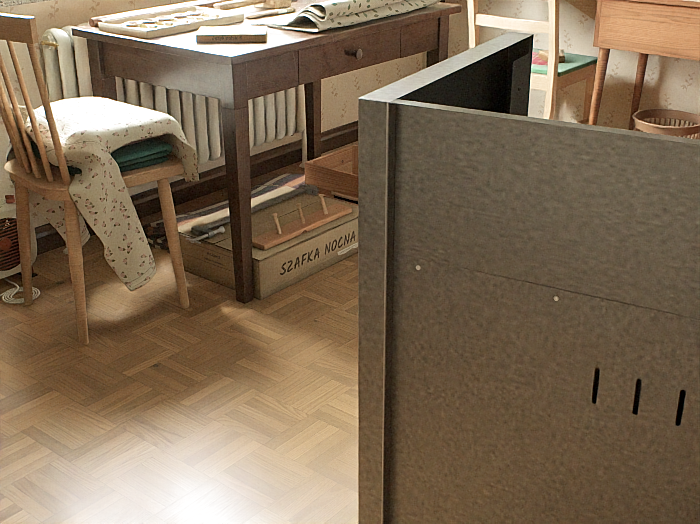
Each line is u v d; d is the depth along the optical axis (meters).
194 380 2.434
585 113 3.986
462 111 1.314
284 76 2.719
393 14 3.047
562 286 1.353
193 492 2.013
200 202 3.644
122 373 2.468
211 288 2.938
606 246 1.298
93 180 2.436
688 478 1.358
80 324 2.579
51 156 2.452
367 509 1.669
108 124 2.483
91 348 2.591
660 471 1.377
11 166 2.611
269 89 2.685
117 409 2.310
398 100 1.372
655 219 1.250
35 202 2.798
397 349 1.540
